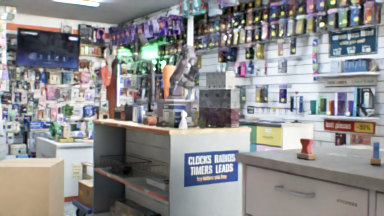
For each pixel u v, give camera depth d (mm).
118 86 8026
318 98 4331
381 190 998
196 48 6207
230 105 2802
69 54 6865
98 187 3622
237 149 2772
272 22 4893
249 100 5500
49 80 7717
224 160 2719
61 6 6467
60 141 4533
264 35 4983
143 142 3446
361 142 3925
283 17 4731
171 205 2525
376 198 1037
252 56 5313
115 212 3482
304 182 1222
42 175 3621
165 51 6941
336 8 4216
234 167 2763
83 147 4586
